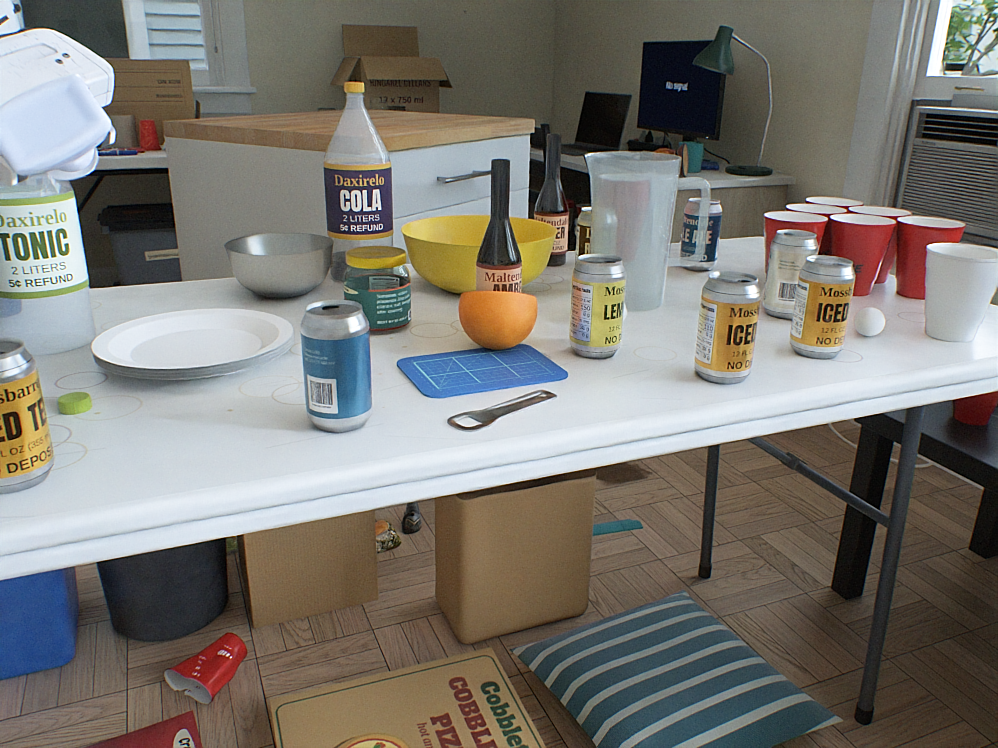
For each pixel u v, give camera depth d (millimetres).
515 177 2363
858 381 973
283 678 1536
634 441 861
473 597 1591
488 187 2251
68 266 993
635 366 1007
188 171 2074
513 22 4149
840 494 1407
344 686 1457
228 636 1556
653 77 3118
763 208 2730
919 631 1695
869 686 1424
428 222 1391
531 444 809
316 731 1359
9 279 965
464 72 4137
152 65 3212
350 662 1580
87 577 1821
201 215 2097
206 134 2000
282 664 1571
